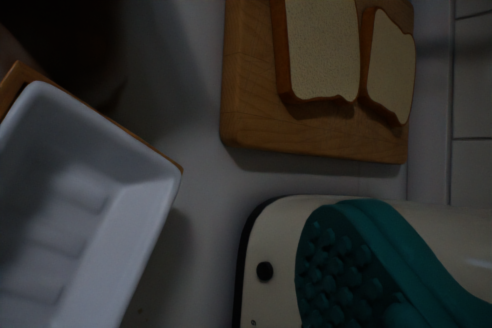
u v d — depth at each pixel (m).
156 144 0.250
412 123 0.520
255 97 0.285
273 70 0.298
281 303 0.260
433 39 0.497
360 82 0.367
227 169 0.295
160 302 0.256
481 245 0.197
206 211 0.281
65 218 0.189
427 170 0.508
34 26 0.197
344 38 0.344
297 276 0.072
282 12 0.285
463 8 0.486
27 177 0.176
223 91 0.283
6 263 0.171
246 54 0.277
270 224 0.282
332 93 0.334
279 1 0.285
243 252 0.289
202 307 0.282
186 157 0.267
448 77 0.488
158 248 0.254
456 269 0.194
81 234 0.194
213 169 0.285
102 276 0.190
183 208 0.267
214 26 0.281
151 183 0.205
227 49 0.282
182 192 0.266
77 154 0.189
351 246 0.056
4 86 0.158
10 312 0.173
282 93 0.299
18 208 0.174
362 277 0.054
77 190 0.190
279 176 0.338
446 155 0.492
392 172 0.497
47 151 0.182
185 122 0.266
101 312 0.182
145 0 0.241
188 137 0.268
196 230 0.276
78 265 0.194
